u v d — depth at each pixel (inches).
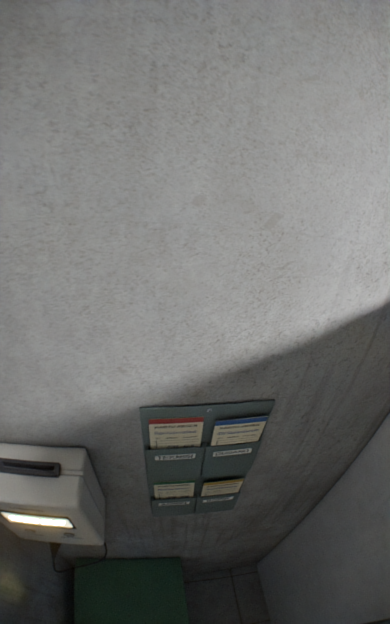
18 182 9.73
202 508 24.98
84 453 17.81
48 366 14.42
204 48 8.35
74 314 13.11
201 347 15.22
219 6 7.50
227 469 21.15
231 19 7.82
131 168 10.33
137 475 21.24
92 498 18.04
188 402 17.30
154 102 9.19
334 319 15.72
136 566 34.77
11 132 8.69
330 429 21.93
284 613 34.78
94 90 8.58
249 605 42.97
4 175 9.45
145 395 16.47
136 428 17.97
